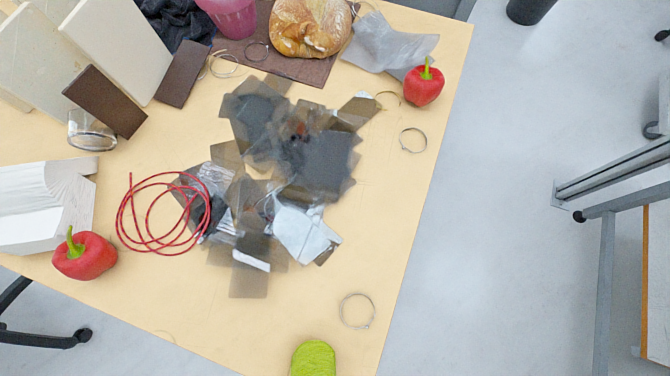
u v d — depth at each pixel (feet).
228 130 2.084
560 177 4.630
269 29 2.206
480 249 4.247
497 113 5.038
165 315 1.671
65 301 4.018
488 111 5.052
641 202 3.472
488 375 3.708
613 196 4.520
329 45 2.148
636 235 4.312
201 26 2.273
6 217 1.653
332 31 2.098
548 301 4.005
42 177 1.586
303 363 1.389
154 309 1.682
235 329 1.645
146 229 1.827
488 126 4.950
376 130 2.082
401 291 4.053
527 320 3.924
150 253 1.790
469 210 4.448
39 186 1.593
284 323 1.655
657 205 3.450
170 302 1.694
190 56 2.185
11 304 4.006
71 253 1.582
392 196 1.913
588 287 4.066
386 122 2.104
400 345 3.825
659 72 5.330
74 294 1.710
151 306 1.687
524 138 4.870
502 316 3.942
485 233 4.327
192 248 1.800
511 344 3.827
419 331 3.881
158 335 1.636
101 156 2.016
